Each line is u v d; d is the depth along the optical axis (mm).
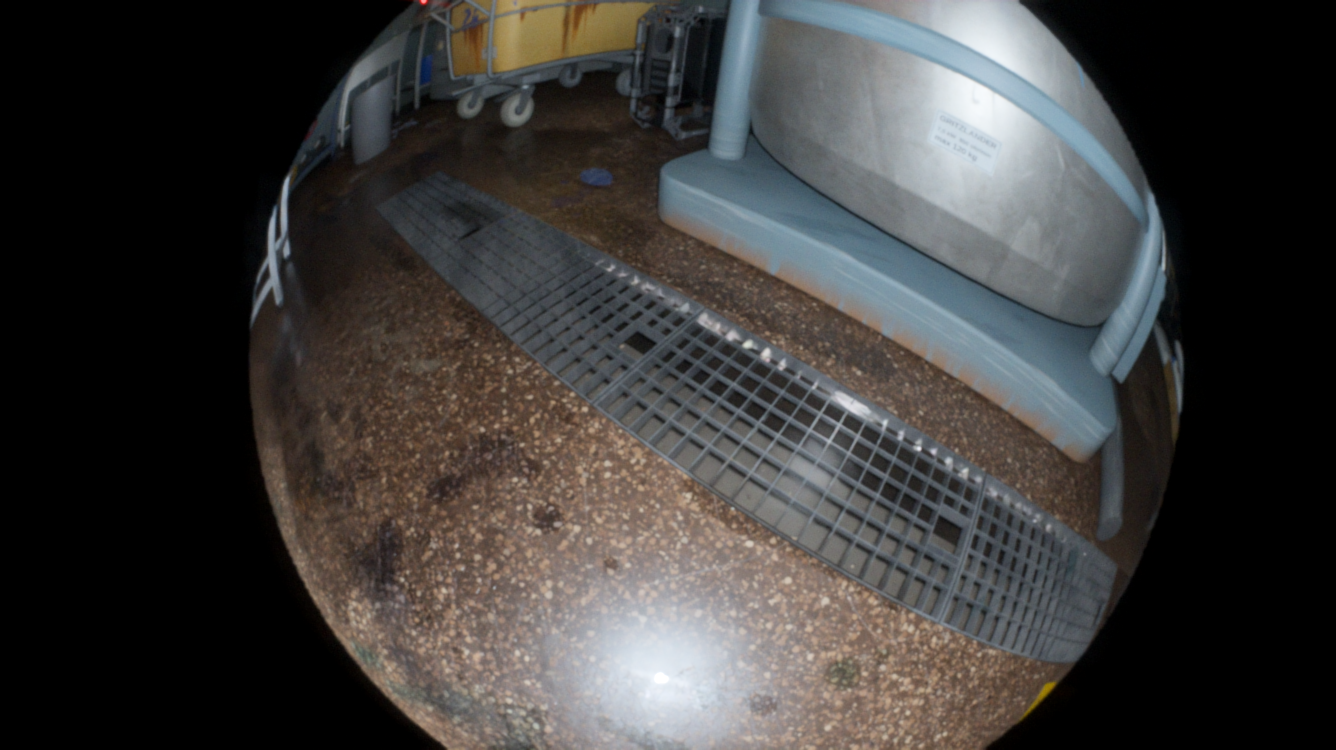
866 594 460
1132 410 793
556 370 666
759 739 320
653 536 489
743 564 479
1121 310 569
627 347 969
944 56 400
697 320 767
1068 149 367
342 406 508
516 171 1134
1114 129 253
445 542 424
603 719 318
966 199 525
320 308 646
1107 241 430
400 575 369
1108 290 504
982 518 635
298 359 536
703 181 892
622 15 1414
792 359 729
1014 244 521
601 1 1238
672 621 419
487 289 770
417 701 231
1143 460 648
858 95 550
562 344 686
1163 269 419
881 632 423
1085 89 248
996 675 347
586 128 1453
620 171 1167
